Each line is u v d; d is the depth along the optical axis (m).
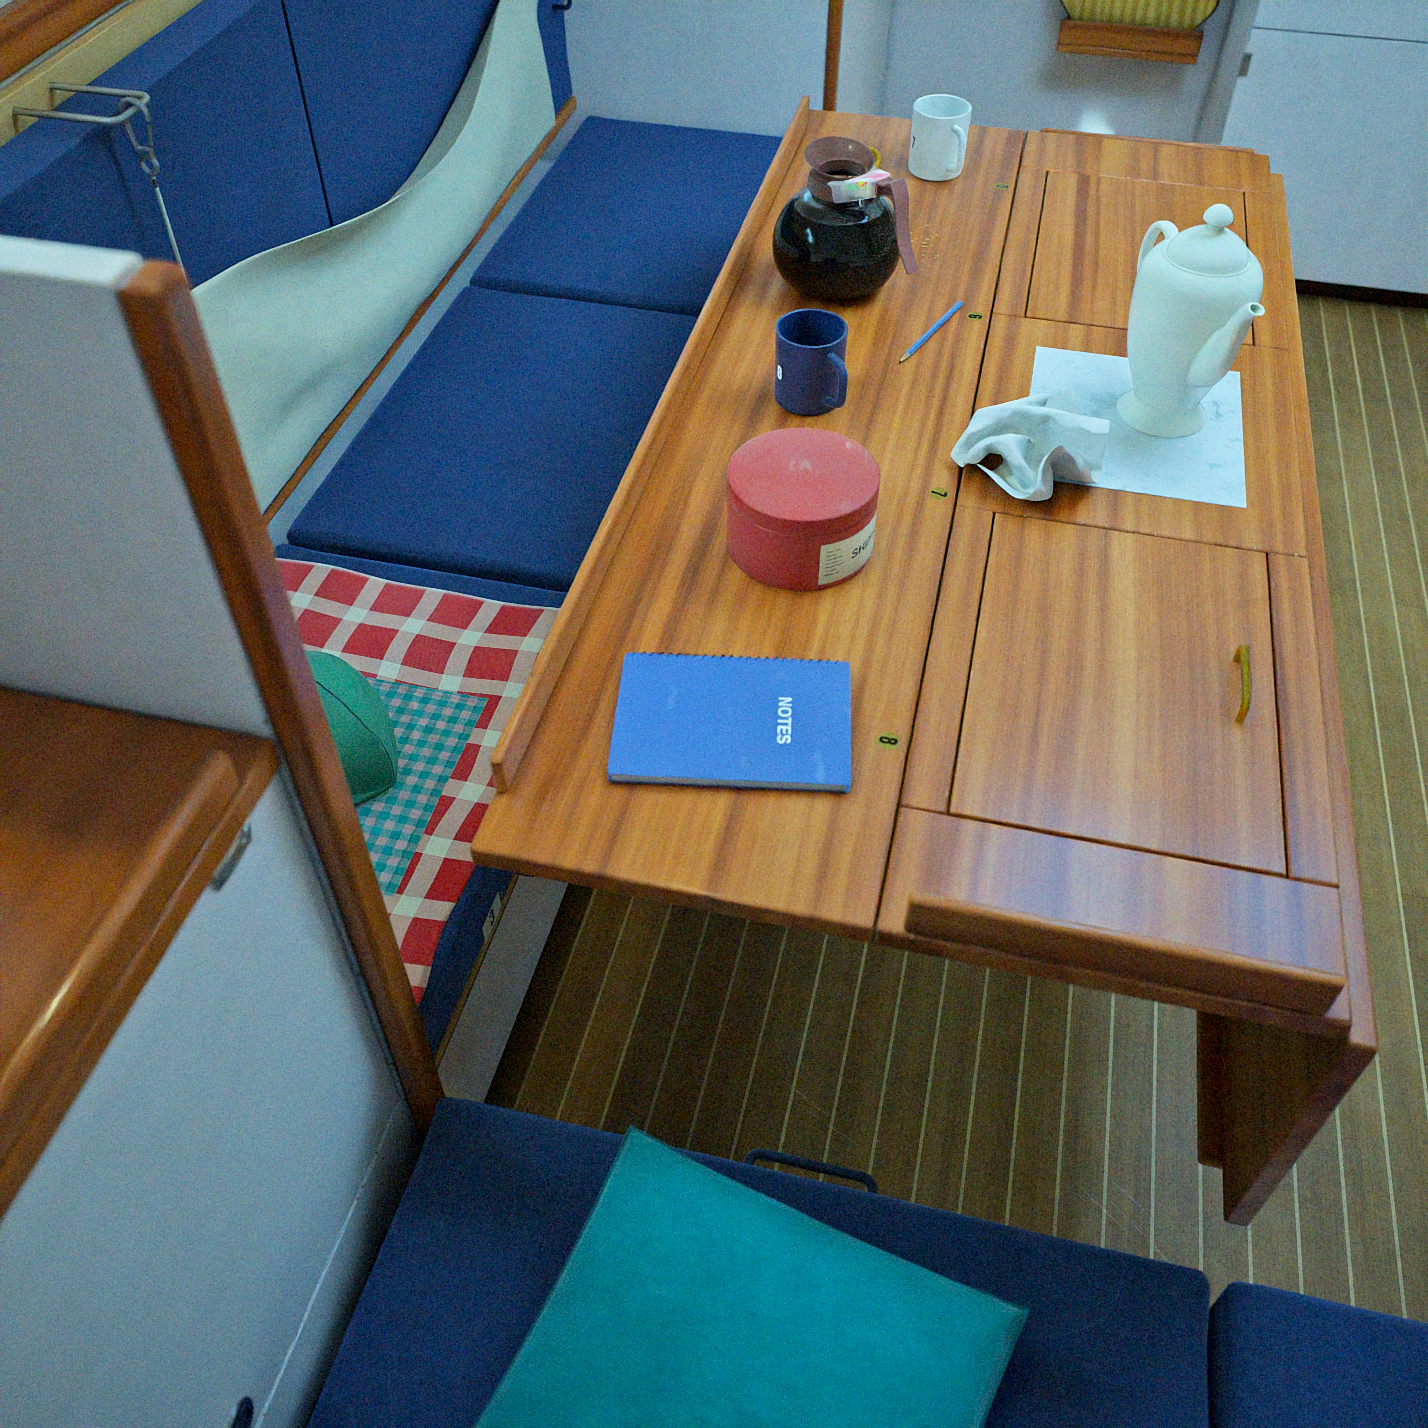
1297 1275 1.588
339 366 1.847
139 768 0.846
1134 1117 1.725
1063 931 0.994
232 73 1.555
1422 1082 1.759
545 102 2.477
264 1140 0.963
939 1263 1.140
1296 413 1.572
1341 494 2.617
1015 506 1.410
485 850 1.102
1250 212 1.859
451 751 1.536
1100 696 1.220
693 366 1.558
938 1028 1.813
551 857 1.096
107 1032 0.733
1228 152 1.987
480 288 2.250
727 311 1.680
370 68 1.866
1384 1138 1.706
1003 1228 1.163
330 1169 1.095
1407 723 2.199
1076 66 3.262
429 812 1.474
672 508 1.409
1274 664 1.253
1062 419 1.402
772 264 1.761
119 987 0.738
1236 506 1.409
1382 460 2.693
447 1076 1.500
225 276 1.556
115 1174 0.776
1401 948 1.901
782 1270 1.031
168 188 1.472
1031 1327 1.104
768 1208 1.078
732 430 1.505
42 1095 0.685
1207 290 1.353
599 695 1.222
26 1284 0.709
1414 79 2.717
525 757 1.170
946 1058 1.782
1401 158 2.829
